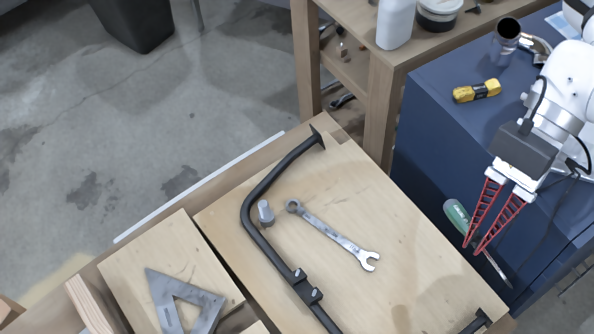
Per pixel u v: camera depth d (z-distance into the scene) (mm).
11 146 1884
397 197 1017
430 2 1117
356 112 1753
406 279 971
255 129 1945
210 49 2053
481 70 950
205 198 1029
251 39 2077
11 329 933
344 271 969
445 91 929
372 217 1002
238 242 973
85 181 1852
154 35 1974
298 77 1625
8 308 1356
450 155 1005
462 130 916
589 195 886
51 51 2032
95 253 1775
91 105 1951
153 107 1957
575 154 855
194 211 1020
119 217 1817
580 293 1835
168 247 963
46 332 936
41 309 948
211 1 2140
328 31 1483
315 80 1580
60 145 1893
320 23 2121
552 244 910
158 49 2046
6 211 1803
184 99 1972
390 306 956
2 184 1835
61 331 939
